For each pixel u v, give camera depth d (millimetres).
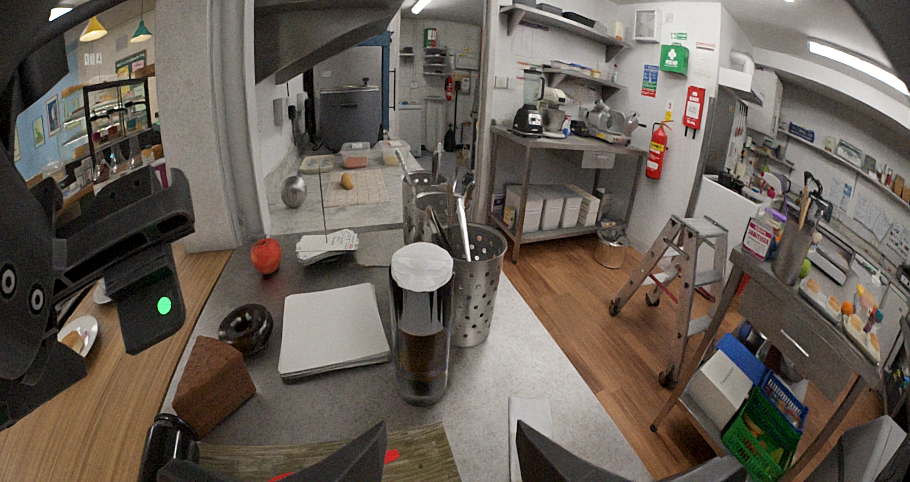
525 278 2207
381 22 856
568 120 2590
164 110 418
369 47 1547
